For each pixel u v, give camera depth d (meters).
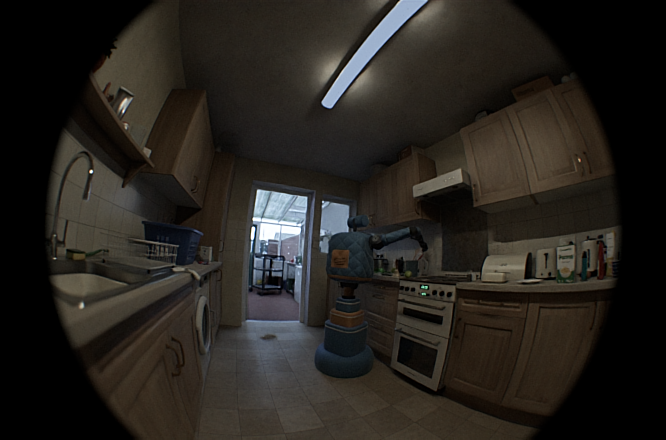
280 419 0.822
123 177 0.704
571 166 0.544
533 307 0.620
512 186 1.002
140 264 0.564
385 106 1.596
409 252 2.335
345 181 3.393
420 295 1.379
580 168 0.476
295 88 1.429
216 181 2.028
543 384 0.371
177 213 1.796
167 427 0.229
